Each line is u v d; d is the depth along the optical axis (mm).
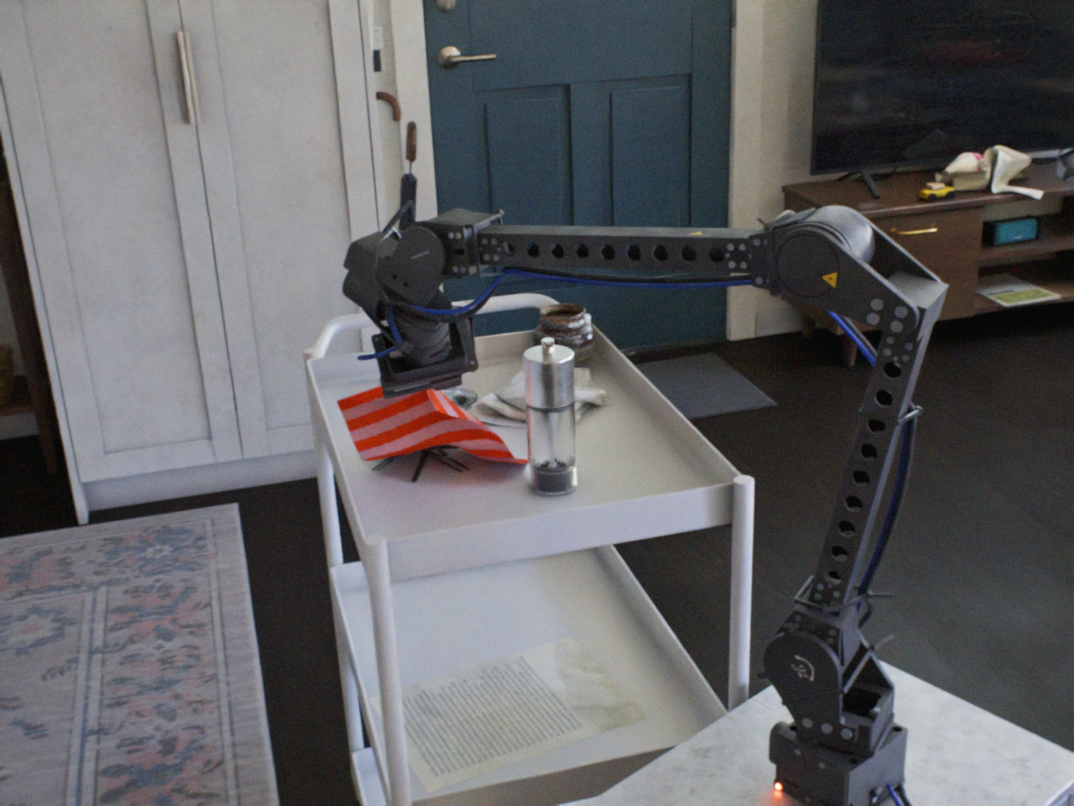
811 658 1211
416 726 1628
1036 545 2918
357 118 3009
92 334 3036
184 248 3013
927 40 3809
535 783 1475
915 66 3829
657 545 2985
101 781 2276
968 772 1304
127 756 2338
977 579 2793
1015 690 2425
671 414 1601
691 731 1598
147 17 2817
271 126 2971
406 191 3502
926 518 3054
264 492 3318
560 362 1412
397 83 3621
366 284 1349
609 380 1792
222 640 2678
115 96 2858
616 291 4051
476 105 3731
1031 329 4198
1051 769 1303
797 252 1074
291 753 2336
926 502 3128
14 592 2892
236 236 3034
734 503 1393
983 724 1374
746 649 1460
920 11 3769
